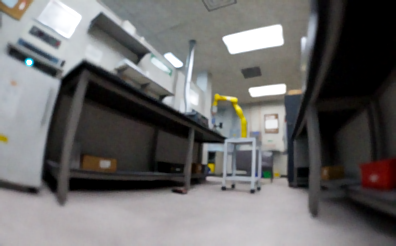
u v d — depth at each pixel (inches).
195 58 149.95
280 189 90.48
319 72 28.28
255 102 237.15
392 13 7.77
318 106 44.99
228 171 229.34
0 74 18.86
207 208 48.67
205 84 162.26
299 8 79.45
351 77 27.66
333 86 33.35
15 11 27.30
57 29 47.16
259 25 101.98
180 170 91.38
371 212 20.17
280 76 161.49
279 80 169.53
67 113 53.31
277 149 204.14
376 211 18.94
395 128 20.99
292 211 41.25
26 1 30.41
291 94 114.33
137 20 106.37
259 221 35.43
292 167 100.15
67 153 30.71
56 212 22.52
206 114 155.50
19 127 24.16
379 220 13.98
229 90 208.56
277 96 209.14
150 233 25.97
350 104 38.94
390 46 13.48
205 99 157.18
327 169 56.50
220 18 101.39
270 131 215.73
